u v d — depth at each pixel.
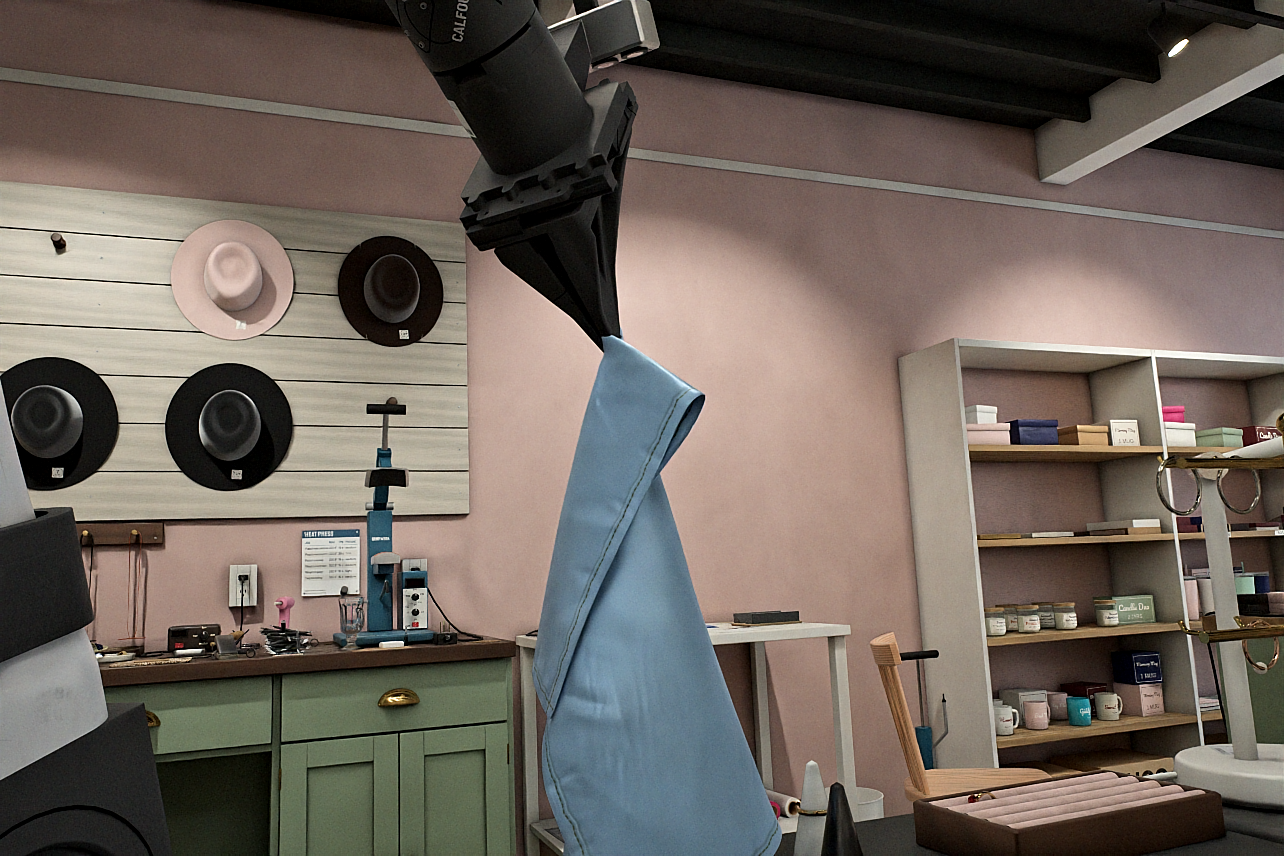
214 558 2.912
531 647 3.012
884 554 3.773
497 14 0.417
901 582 3.781
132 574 2.826
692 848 0.450
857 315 3.908
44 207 2.877
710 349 3.639
